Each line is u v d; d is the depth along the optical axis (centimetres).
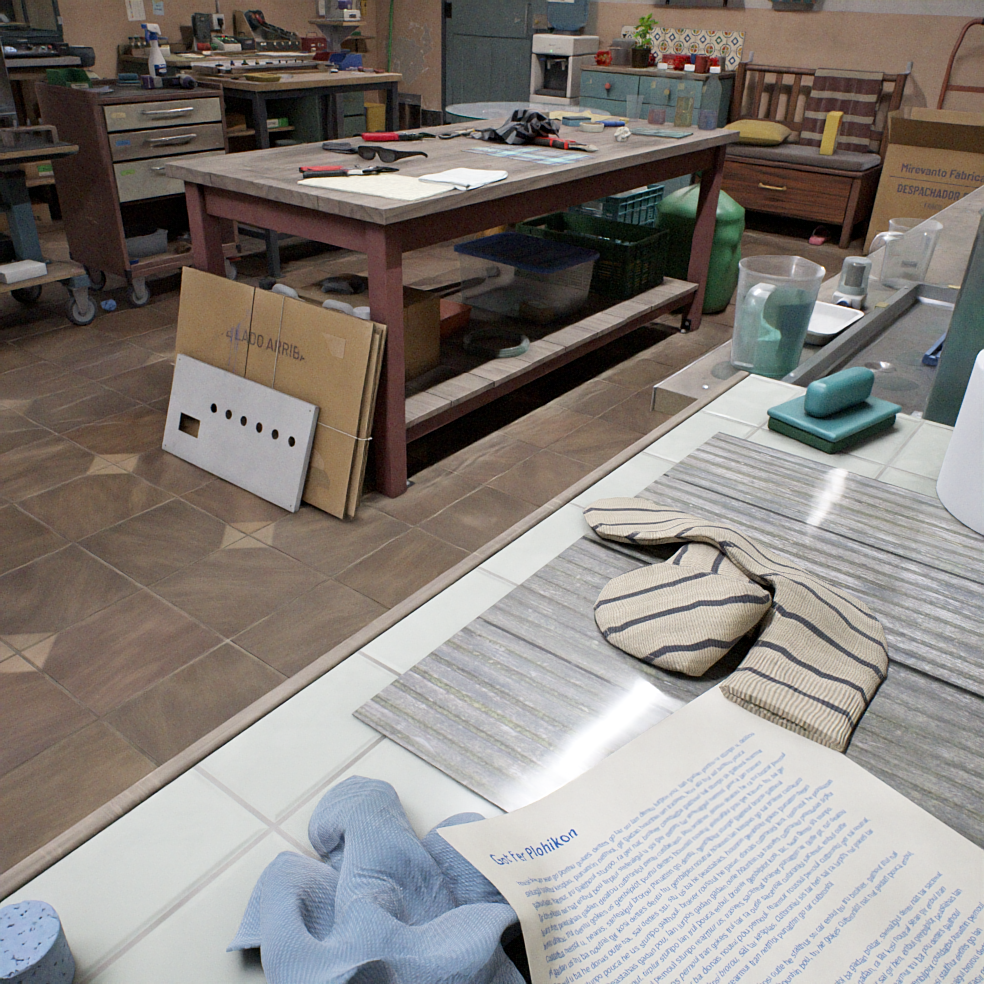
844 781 41.8
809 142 512.4
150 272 360.5
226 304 237.4
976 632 52.2
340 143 265.4
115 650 179.1
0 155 295.4
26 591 195.3
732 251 365.5
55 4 447.1
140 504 229.1
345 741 43.4
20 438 259.7
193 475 243.3
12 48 436.0
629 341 348.0
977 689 47.8
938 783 42.0
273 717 44.7
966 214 187.4
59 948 31.4
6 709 163.8
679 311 383.0
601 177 269.4
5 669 173.2
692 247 345.6
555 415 284.9
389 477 232.1
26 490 233.5
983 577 57.2
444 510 231.4
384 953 30.1
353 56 432.8
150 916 35.0
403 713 45.0
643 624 49.2
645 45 560.8
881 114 495.8
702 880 36.9
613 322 305.3
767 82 525.9
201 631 185.1
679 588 50.0
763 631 49.0
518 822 38.3
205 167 230.6
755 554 54.2
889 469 70.5
